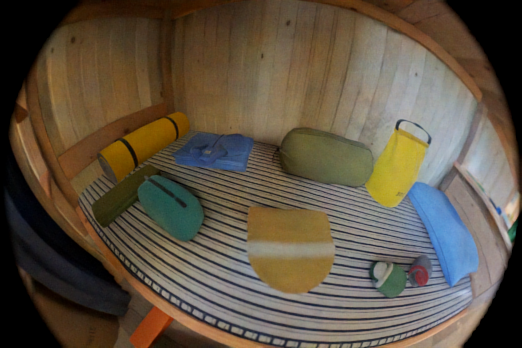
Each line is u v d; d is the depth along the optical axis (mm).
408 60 318
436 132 441
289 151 480
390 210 475
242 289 258
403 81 400
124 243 274
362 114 595
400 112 498
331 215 443
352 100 573
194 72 690
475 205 222
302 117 713
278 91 665
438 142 457
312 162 466
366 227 410
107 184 419
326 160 460
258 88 681
